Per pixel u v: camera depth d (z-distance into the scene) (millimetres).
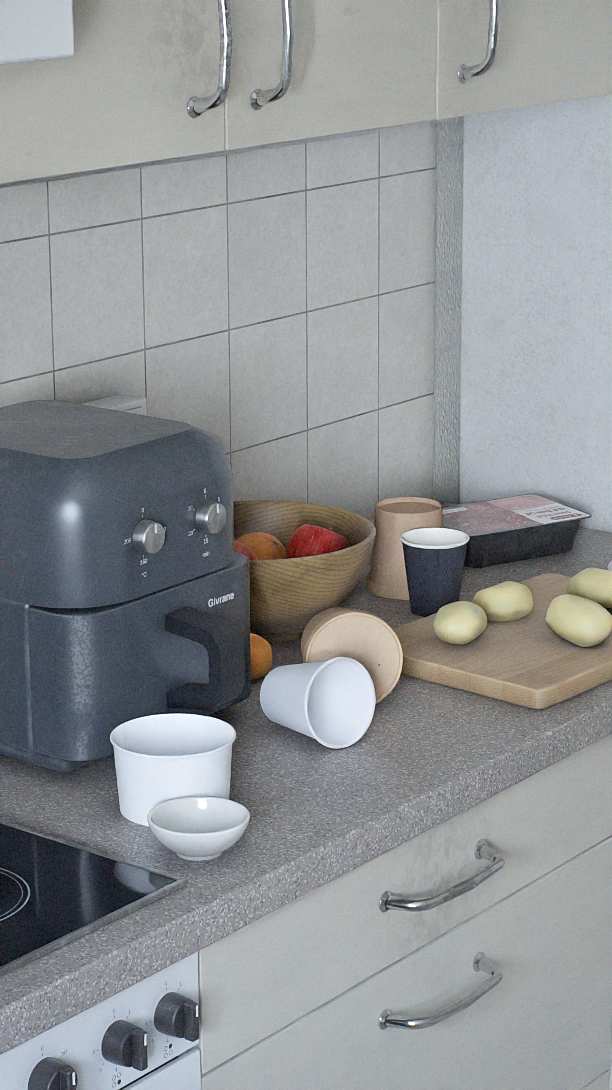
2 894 2052
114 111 2210
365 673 2411
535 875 2534
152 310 2796
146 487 2293
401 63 2540
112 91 2203
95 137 2196
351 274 3085
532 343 3173
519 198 3137
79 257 2686
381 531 2878
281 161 2937
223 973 2132
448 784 2307
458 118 3230
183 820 2175
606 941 2680
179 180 2797
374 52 2501
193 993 2100
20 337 2634
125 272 2750
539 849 2532
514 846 2491
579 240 3095
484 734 2434
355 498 3170
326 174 3011
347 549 2661
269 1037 2208
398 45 2531
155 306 2799
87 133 2187
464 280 3218
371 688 2417
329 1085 2293
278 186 2940
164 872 2092
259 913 2100
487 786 2363
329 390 3088
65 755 2295
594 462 3154
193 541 2351
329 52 2442
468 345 3237
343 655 2494
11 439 2346
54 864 2112
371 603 2863
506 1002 2529
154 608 2321
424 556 2777
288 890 2129
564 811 2560
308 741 2417
